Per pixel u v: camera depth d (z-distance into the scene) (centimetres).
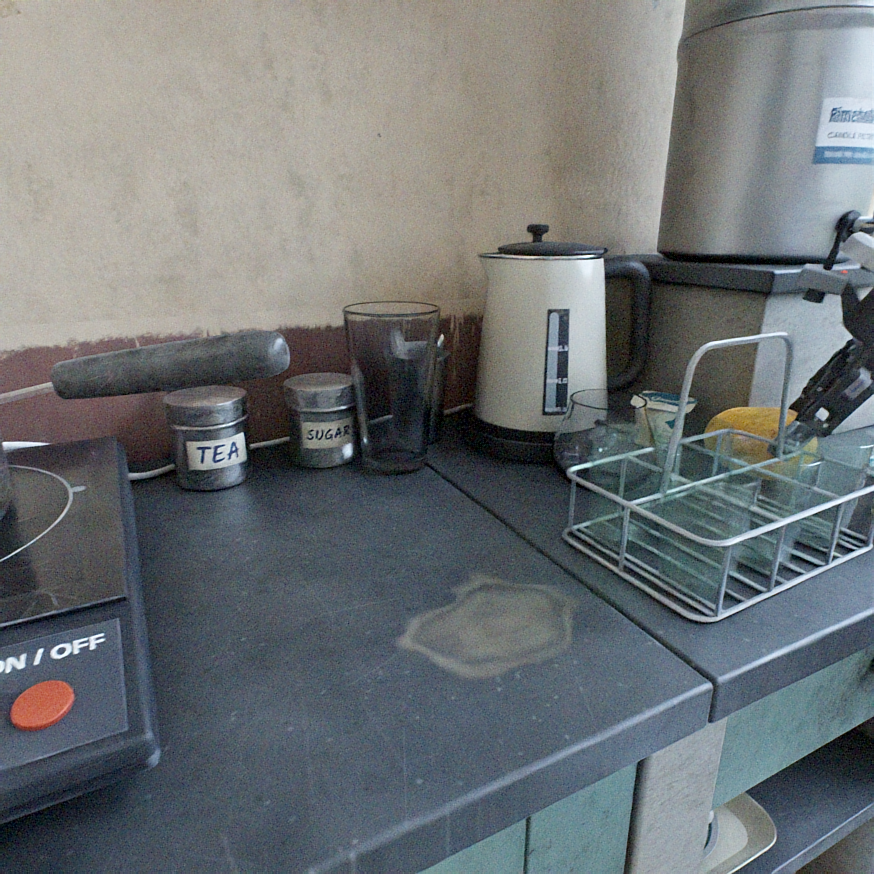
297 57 62.6
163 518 53.8
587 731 31.7
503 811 29.3
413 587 43.9
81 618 30.5
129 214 59.8
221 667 36.0
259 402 70.9
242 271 66.0
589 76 78.4
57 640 29.2
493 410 68.0
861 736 82.7
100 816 27.2
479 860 35.1
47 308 59.0
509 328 65.1
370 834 26.4
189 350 32.8
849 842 87.7
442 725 32.0
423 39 67.8
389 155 69.7
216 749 30.5
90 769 25.0
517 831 36.0
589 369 65.8
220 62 59.7
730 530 52.2
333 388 62.3
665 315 74.1
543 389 64.9
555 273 62.4
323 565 46.6
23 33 52.7
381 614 40.9
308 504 56.5
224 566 46.4
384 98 67.6
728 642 38.4
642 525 52.2
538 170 78.9
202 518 53.8
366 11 64.4
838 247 54.2
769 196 65.8
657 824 42.4
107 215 59.0
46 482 45.0
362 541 50.1
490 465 65.6
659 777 40.8
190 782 28.8
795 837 69.2
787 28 61.2
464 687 34.6
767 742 47.4
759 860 66.7
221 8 58.5
